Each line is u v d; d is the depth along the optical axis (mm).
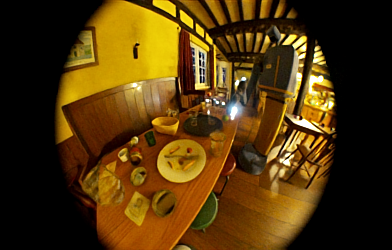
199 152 405
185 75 1406
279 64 367
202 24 1372
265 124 827
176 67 1287
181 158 378
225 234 355
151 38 708
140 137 544
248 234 296
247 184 755
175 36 999
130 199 172
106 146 553
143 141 501
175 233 116
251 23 928
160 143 488
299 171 532
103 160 284
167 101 1301
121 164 300
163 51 955
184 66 1336
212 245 292
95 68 313
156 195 206
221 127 599
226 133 554
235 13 866
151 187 238
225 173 563
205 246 291
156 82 1014
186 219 154
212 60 2074
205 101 1106
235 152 1297
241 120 2420
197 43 1515
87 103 315
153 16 551
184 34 1024
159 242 87
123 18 305
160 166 321
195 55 1726
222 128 618
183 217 159
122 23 329
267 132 799
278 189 524
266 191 581
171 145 455
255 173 822
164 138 536
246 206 532
